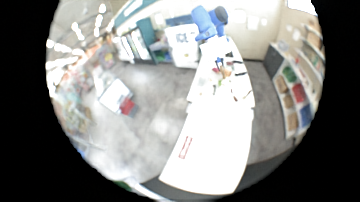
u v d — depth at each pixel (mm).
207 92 733
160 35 2827
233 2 1307
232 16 1566
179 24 1661
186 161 230
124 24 3069
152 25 2631
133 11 2370
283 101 576
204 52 356
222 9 283
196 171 144
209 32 304
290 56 618
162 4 1971
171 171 149
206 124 472
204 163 197
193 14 315
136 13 2410
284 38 811
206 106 611
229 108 529
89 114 873
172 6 1947
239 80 734
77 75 1437
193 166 187
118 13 2679
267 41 1416
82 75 1964
